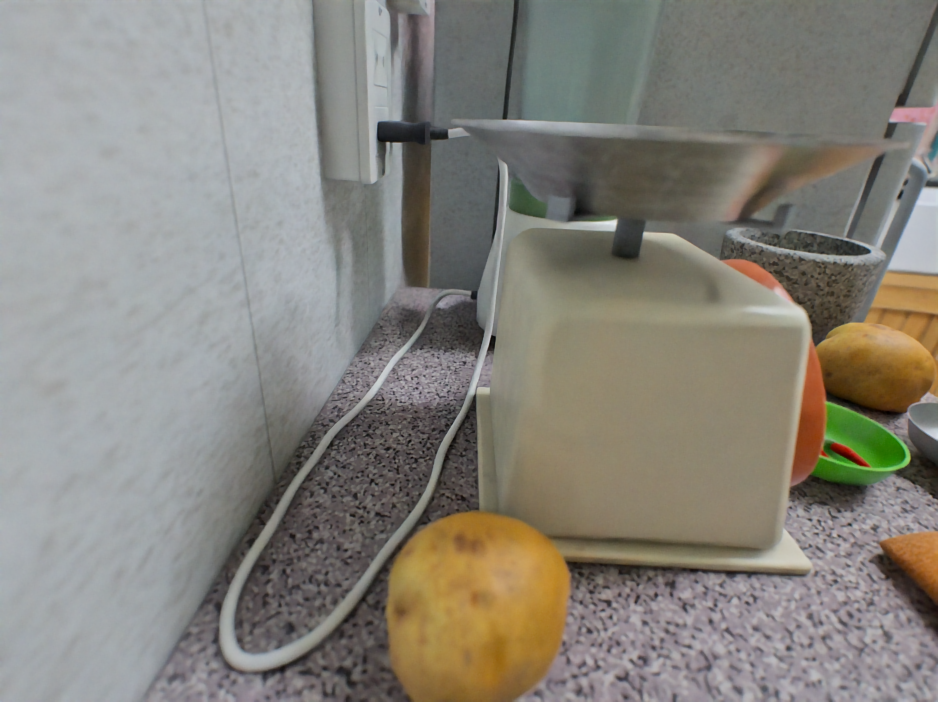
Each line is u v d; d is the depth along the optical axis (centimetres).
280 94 28.4
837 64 57.2
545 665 18.3
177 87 19.5
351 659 21.7
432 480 31.5
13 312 13.5
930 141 313.8
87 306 15.9
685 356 21.9
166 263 19.6
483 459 33.3
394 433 36.9
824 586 26.1
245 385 27.0
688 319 21.3
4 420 13.5
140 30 17.3
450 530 19.9
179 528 21.9
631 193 20.5
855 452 34.2
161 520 20.6
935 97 57.7
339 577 25.4
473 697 16.7
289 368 32.9
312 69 32.8
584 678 21.3
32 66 13.5
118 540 18.2
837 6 54.9
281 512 28.7
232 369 25.4
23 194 13.5
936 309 156.2
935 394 166.7
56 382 15.0
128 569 18.8
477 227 69.8
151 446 19.6
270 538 27.5
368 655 21.9
